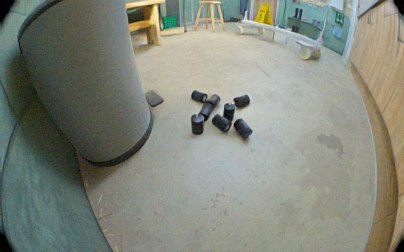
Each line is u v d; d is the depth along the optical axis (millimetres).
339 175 280
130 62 264
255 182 300
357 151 326
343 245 135
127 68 255
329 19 1943
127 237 206
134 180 302
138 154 355
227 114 416
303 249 172
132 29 945
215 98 466
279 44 1354
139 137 353
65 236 90
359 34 658
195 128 384
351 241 129
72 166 266
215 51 947
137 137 345
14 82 73
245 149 366
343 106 526
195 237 221
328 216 209
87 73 174
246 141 384
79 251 92
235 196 280
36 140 139
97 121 233
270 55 959
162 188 293
